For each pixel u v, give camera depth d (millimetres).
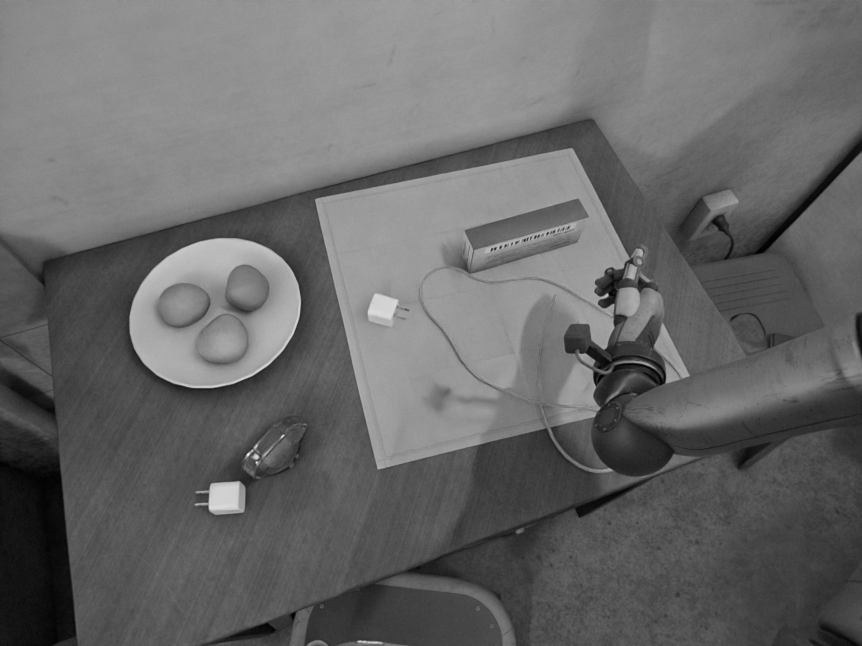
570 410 696
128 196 734
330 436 678
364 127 769
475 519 640
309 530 632
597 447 502
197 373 699
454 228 808
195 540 625
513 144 879
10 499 1217
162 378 705
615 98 888
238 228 803
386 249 791
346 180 846
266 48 623
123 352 719
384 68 697
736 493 1393
